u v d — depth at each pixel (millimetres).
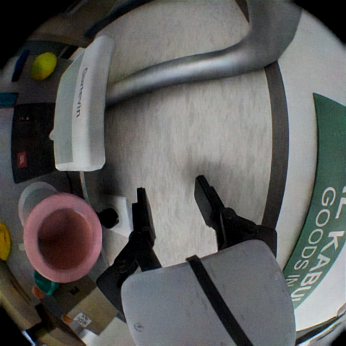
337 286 89
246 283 55
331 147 81
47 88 142
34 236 75
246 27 75
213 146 149
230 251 71
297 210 126
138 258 75
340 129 67
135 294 54
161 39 123
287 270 136
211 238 181
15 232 114
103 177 235
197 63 62
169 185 184
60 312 155
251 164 138
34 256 68
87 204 150
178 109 151
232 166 147
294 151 113
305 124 98
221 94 128
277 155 123
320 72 57
